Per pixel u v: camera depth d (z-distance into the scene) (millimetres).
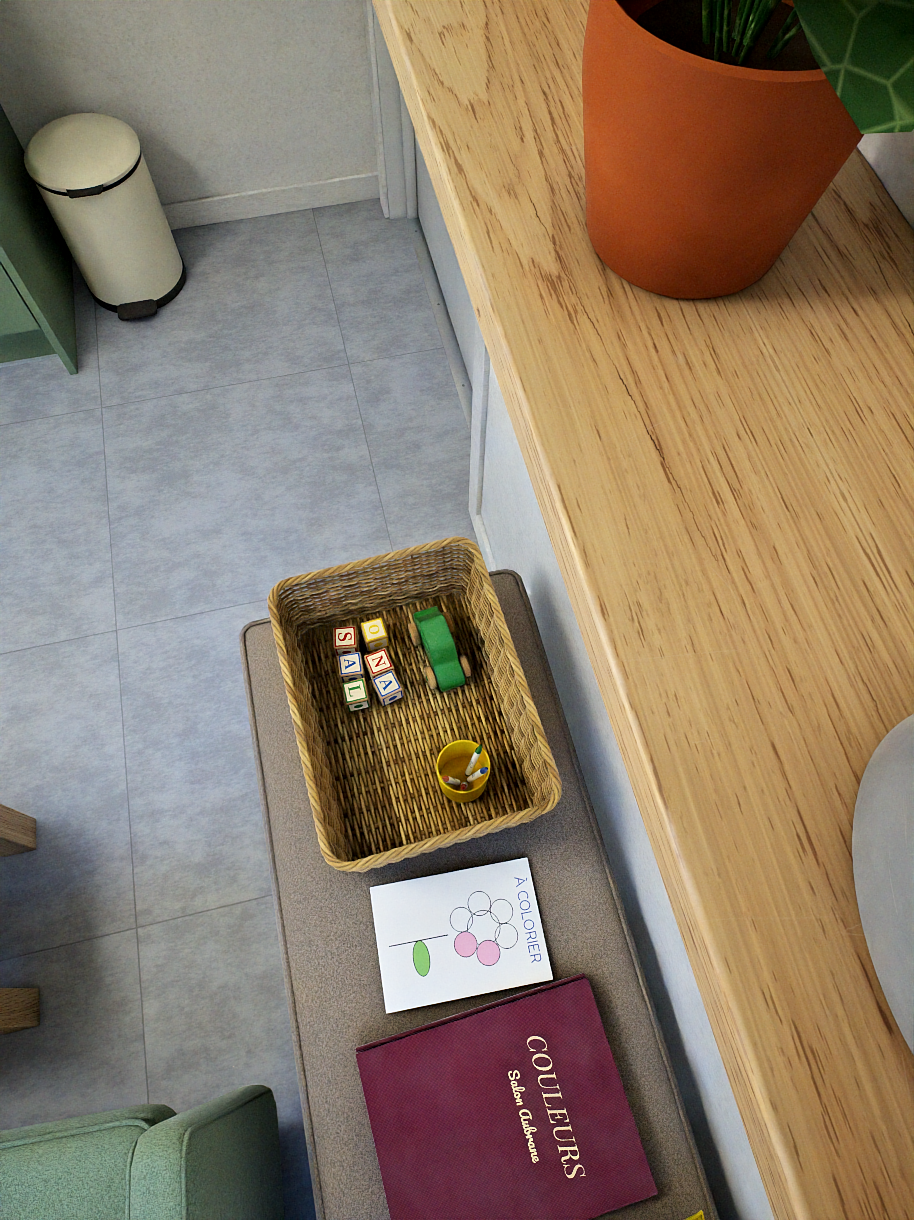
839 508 302
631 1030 994
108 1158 948
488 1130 919
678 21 300
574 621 1136
